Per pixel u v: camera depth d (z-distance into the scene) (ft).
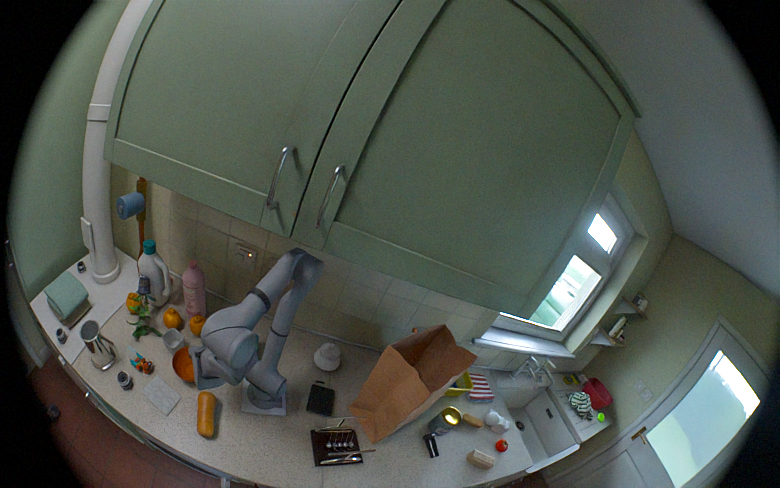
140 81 0.565
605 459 2.715
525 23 0.803
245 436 1.283
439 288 1.490
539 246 1.488
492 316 3.155
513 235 1.419
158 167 0.868
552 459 2.170
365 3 0.709
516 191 1.287
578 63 0.913
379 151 1.108
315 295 2.596
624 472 1.962
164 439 0.755
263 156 1.025
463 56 0.915
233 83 0.810
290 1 0.644
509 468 1.874
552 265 1.552
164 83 0.658
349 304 2.706
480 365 3.654
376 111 0.994
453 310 2.956
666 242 3.366
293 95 0.915
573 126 1.122
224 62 0.735
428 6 0.744
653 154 2.131
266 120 0.946
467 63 0.934
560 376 4.383
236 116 0.899
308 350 2.544
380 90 0.949
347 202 1.202
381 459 1.673
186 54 0.623
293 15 0.696
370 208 1.233
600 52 0.794
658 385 2.544
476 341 3.211
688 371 1.875
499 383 3.451
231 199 1.066
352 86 0.922
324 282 2.535
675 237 3.241
